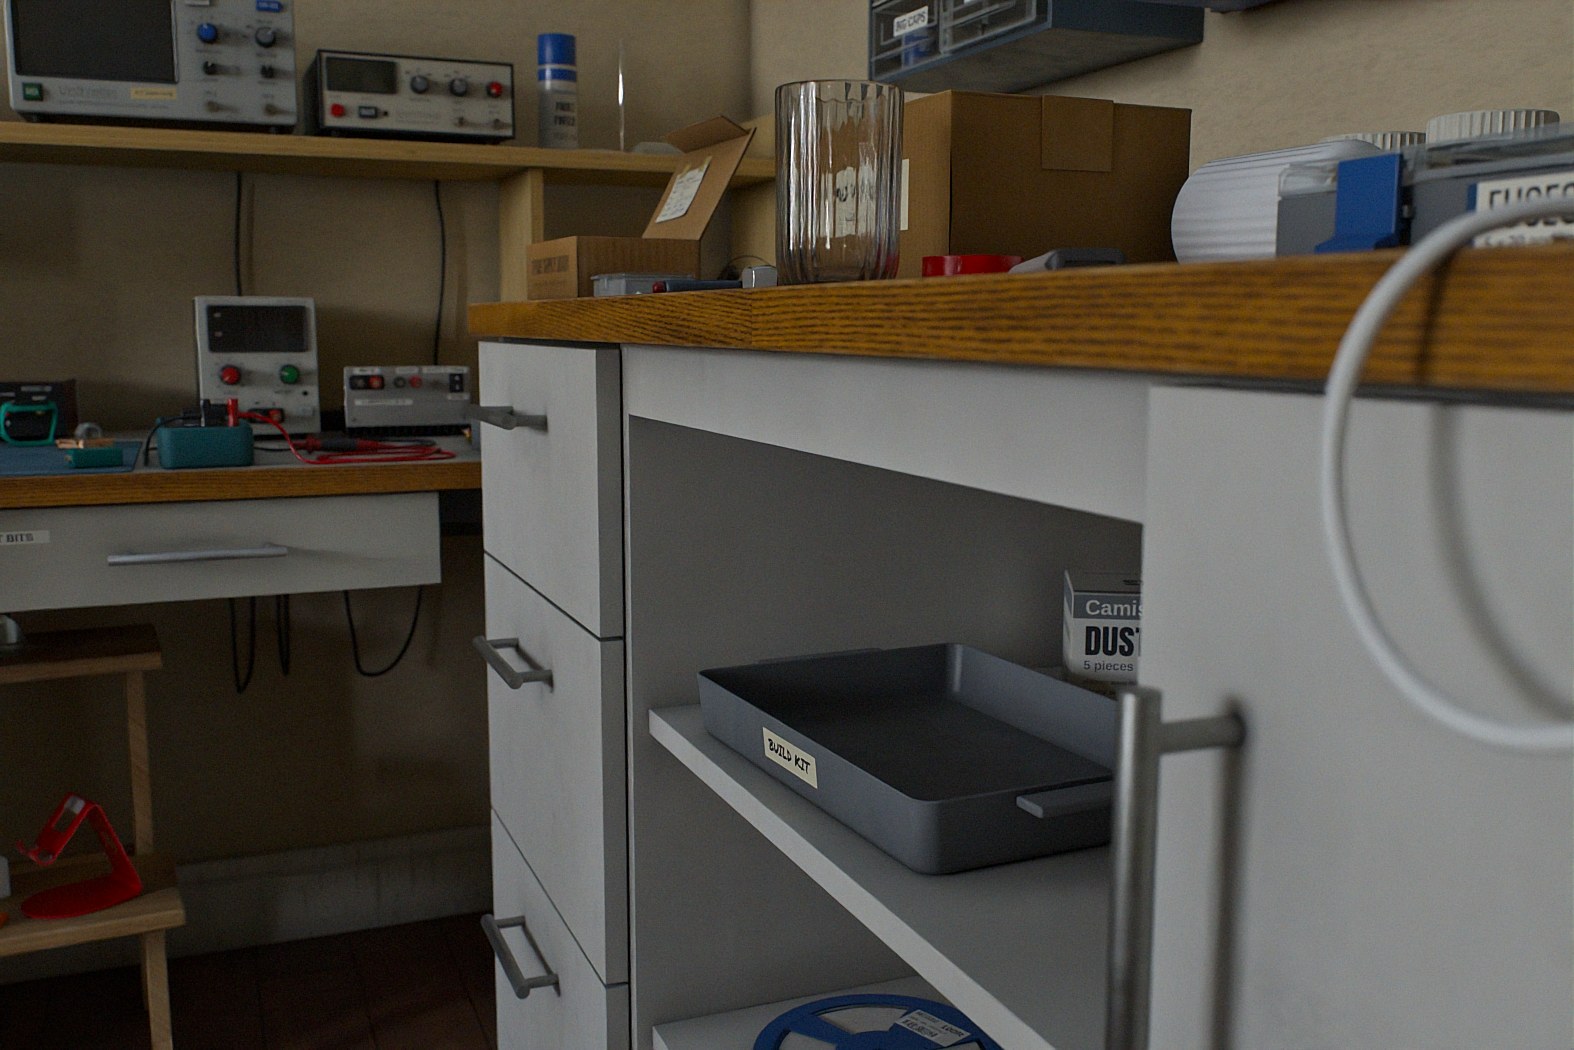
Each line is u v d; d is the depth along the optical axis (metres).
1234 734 0.387
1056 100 0.816
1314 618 0.363
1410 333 0.319
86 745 1.951
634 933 1.049
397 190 2.013
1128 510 0.466
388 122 1.754
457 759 2.150
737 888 1.075
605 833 1.041
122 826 1.982
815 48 1.963
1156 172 0.852
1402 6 1.026
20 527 1.345
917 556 1.097
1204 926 0.410
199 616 1.985
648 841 1.043
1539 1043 0.307
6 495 1.325
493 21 2.033
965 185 0.803
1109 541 1.164
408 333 2.044
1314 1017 0.370
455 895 2.161
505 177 1.970
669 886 1.054
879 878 0.716
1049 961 0.623
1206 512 0.400
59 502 1.342
